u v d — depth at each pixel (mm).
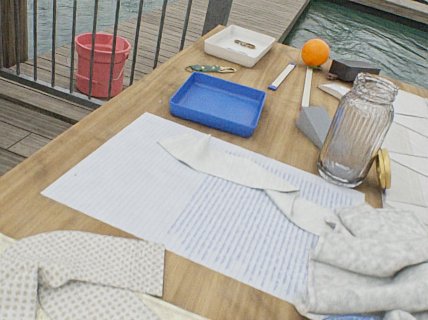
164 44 3501
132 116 746
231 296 457
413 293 442
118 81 2451
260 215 588
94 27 1898
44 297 397
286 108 930
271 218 588
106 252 467
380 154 683
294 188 638
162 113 780
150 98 822
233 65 1093
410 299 442
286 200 615
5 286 378
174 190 593
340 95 1048
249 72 1075
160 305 422
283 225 581
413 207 692
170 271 468
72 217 504
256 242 539
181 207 565
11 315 371
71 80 2080
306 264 525
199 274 474
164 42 3546
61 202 521
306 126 832
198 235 527
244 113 853
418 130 974
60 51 2902
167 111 792
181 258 488
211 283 466
